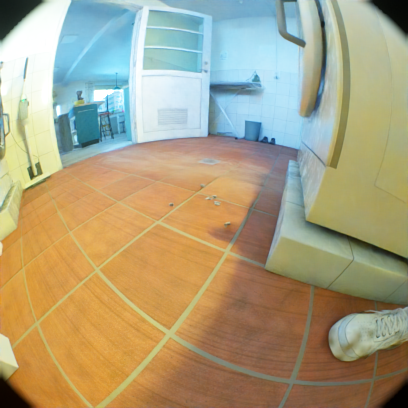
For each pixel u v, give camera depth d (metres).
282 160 1.105
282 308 0.206
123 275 0.254
